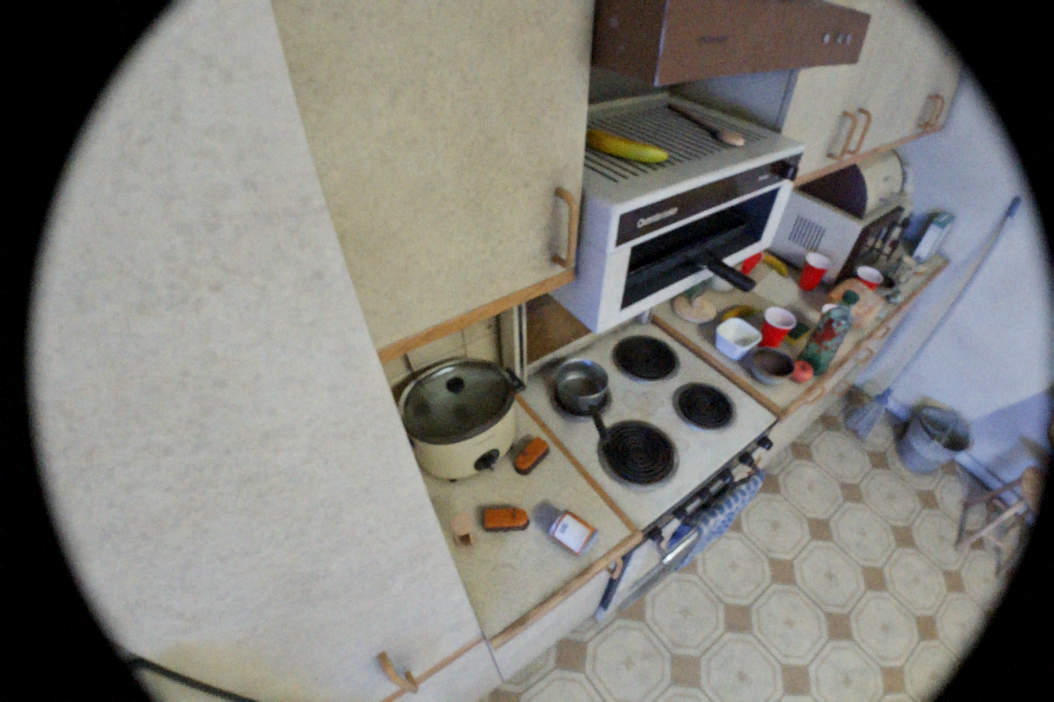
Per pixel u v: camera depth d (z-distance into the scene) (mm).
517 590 901
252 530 316
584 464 1128
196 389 228
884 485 2059
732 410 1248
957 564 1755
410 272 576
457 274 624
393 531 433
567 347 1368
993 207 1594
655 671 1537
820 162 1097
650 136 842
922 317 2056
